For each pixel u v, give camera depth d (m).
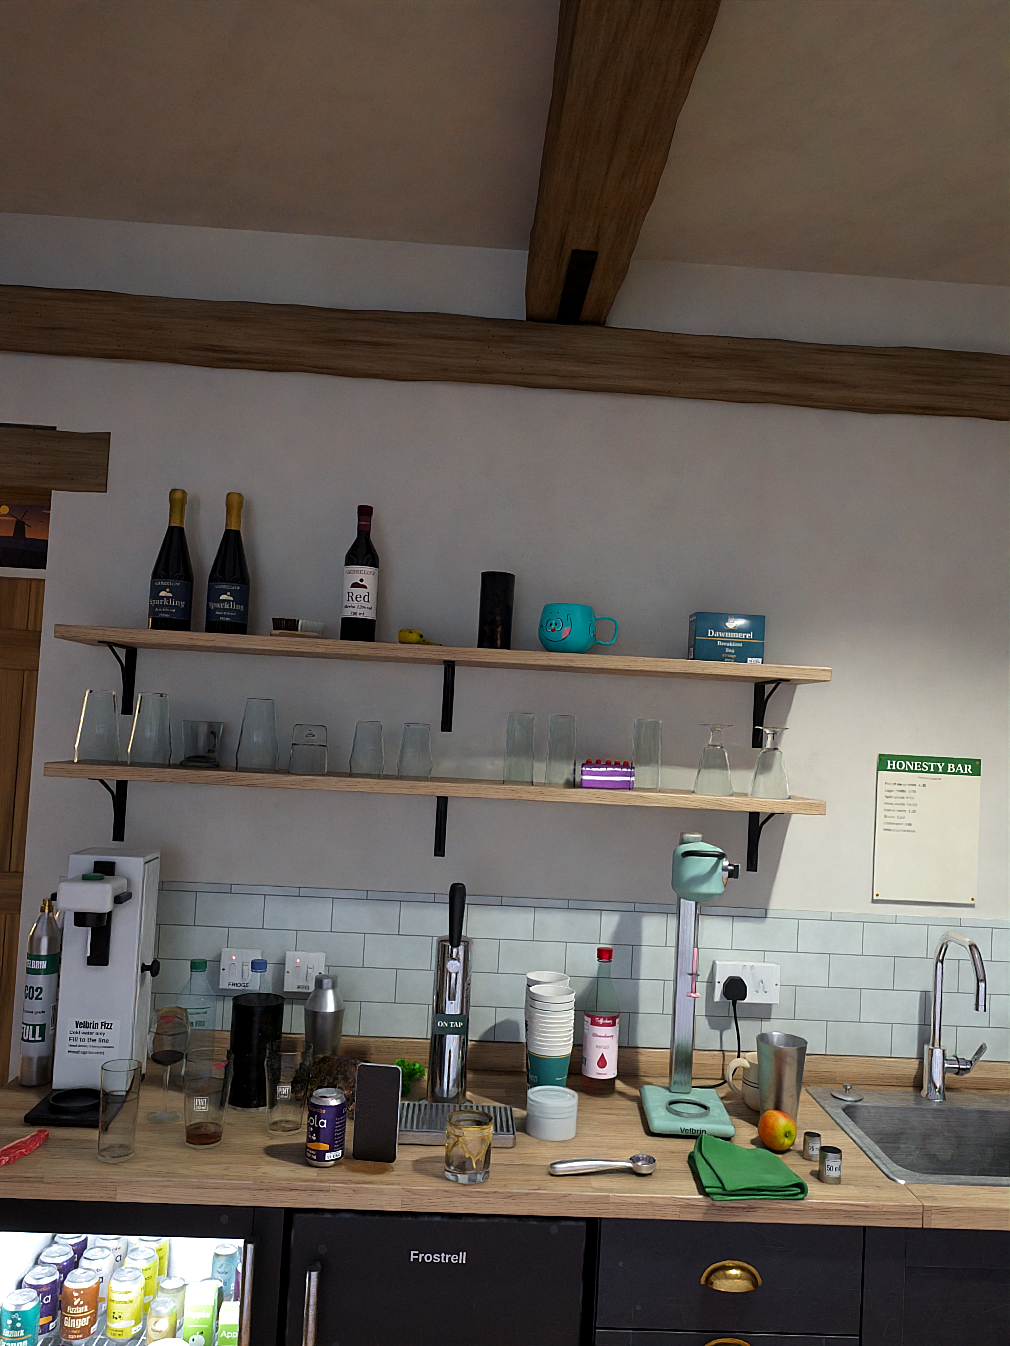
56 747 2.343
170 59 1.794
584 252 2.029
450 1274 1.769
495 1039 2.353
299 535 2.389
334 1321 1.756
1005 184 2.047
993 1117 2.255
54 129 2.032
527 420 2.425
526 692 2.398
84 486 2.361
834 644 2.437
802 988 2.391
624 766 2.282
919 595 2.452
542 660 2.182
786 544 2.442
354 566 2.245
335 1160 1.792
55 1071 2.028
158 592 2.218
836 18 1.604
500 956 2.362
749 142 1.950
